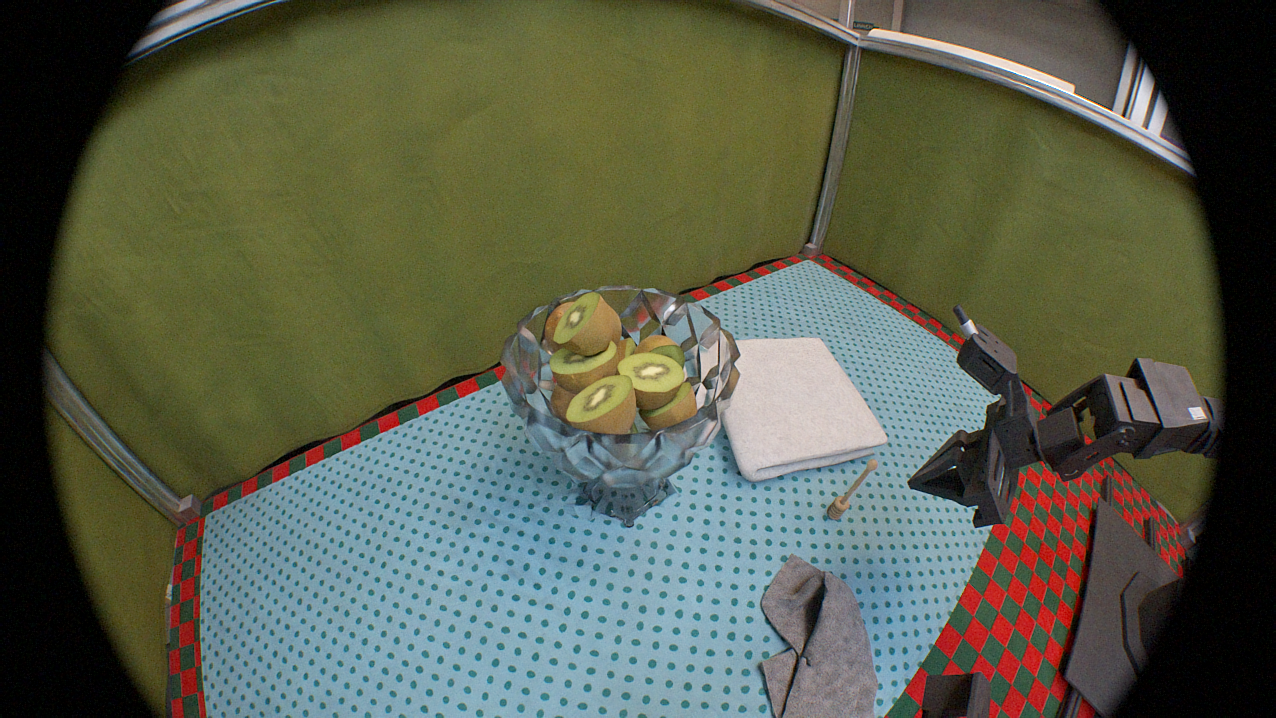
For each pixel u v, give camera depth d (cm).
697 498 44.9
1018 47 50.5
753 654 31.0
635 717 26.7
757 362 56.6
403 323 48.6
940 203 65.6
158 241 21.4
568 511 42.9
